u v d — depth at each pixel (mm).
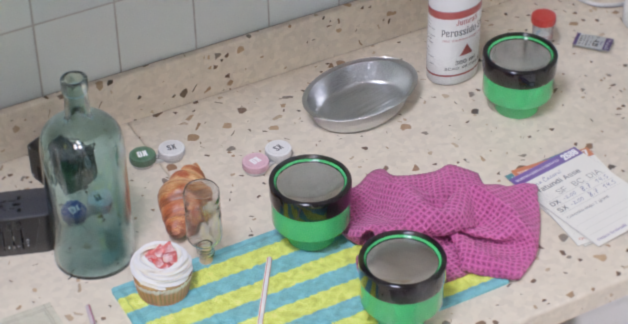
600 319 1821
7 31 1851
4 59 1869
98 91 1949
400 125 1989
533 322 1727
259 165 1906
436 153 1944
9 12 1838
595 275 1770
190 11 1963
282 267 1780
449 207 1789
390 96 2035
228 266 1782
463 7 1985
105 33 1919
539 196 1871
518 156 1938
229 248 1806
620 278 1766
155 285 1709
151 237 1828
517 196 1836
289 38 2051
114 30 1923
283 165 1794
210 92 2035
